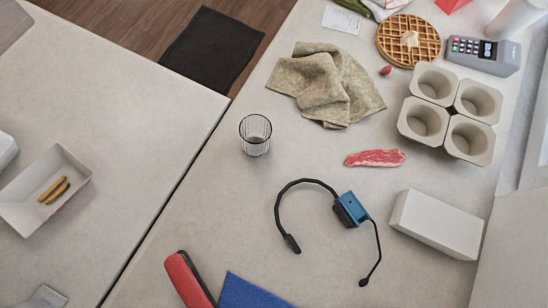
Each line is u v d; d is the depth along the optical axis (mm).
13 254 548
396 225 583
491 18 816
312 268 569
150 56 1815
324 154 651
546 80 721
